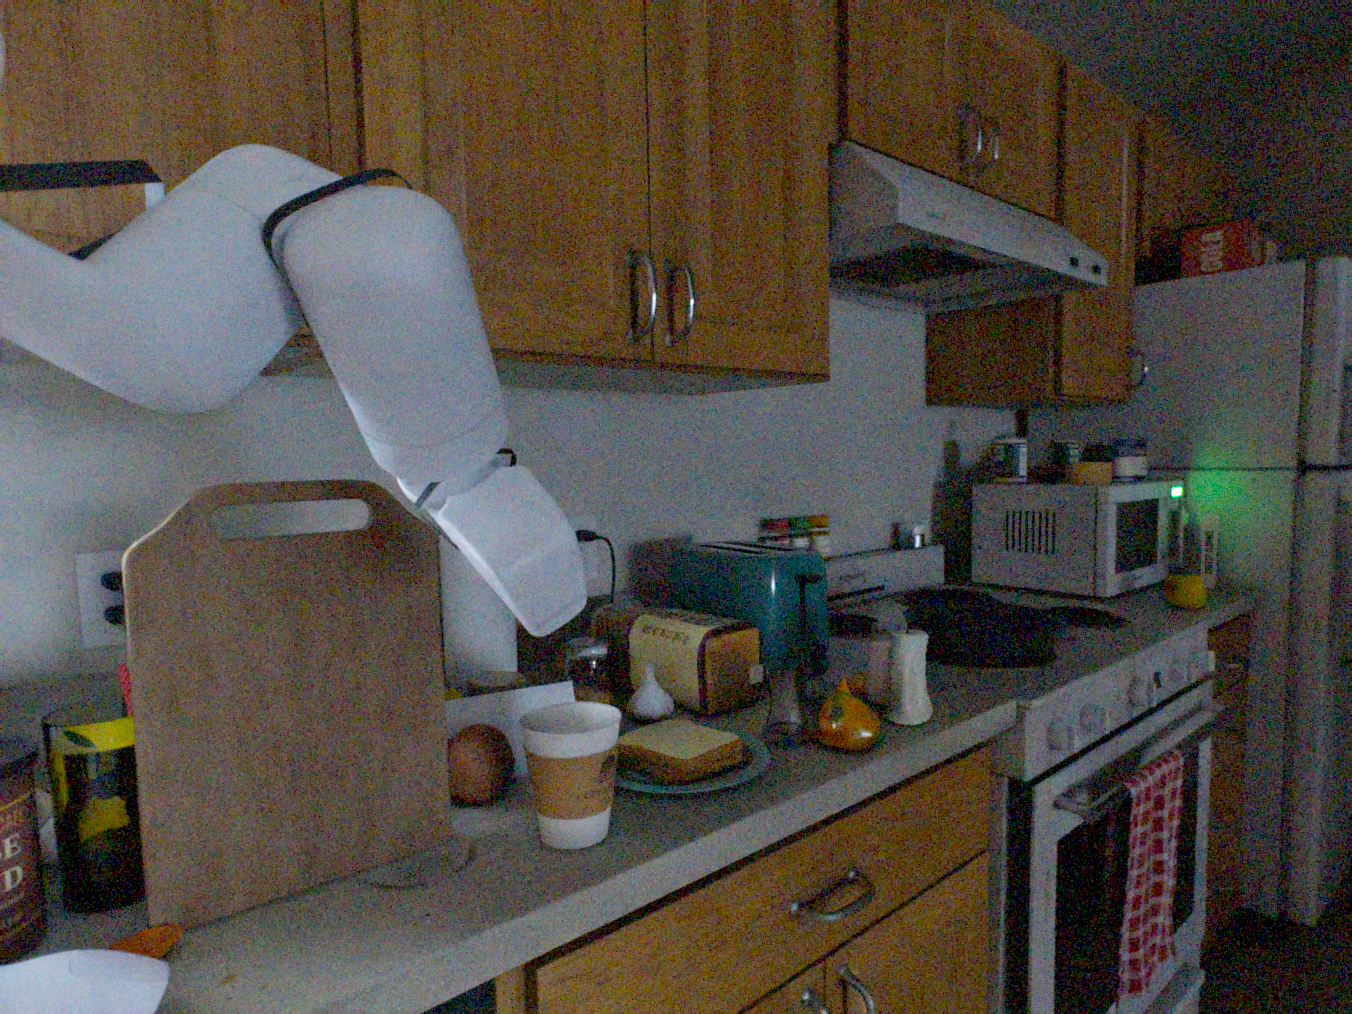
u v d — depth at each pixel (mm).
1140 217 2054
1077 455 2111
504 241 881
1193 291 1964
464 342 368
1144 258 2097
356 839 657
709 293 1085
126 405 939
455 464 412
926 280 1721
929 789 992
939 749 961
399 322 336
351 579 644
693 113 1055
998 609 1433
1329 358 1775
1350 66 2423
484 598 1087
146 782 561
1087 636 1433
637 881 662
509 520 425
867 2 1271
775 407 1666
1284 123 2551
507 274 890
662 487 1479
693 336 1067
